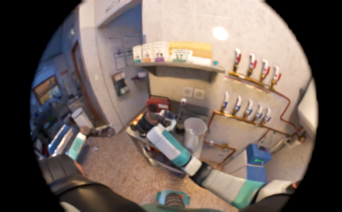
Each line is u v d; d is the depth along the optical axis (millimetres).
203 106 732
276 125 453
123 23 846
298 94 196
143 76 1762
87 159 1058
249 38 264
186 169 275
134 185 921
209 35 378
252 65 330
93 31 509
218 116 725
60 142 492
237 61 368
